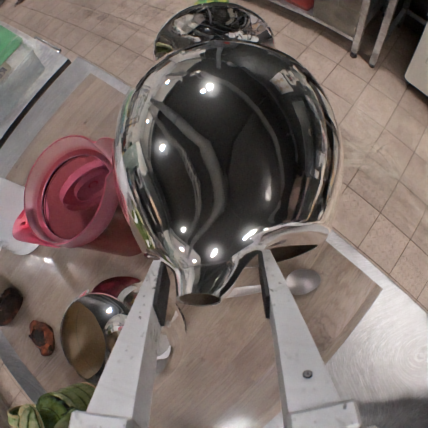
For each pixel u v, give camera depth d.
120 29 1.930
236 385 0.482
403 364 0.430
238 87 0.150
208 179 0.148
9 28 0.881
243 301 0.514
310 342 0.109
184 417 0.482
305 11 1.497
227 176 0.147
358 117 1.467
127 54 1.844
